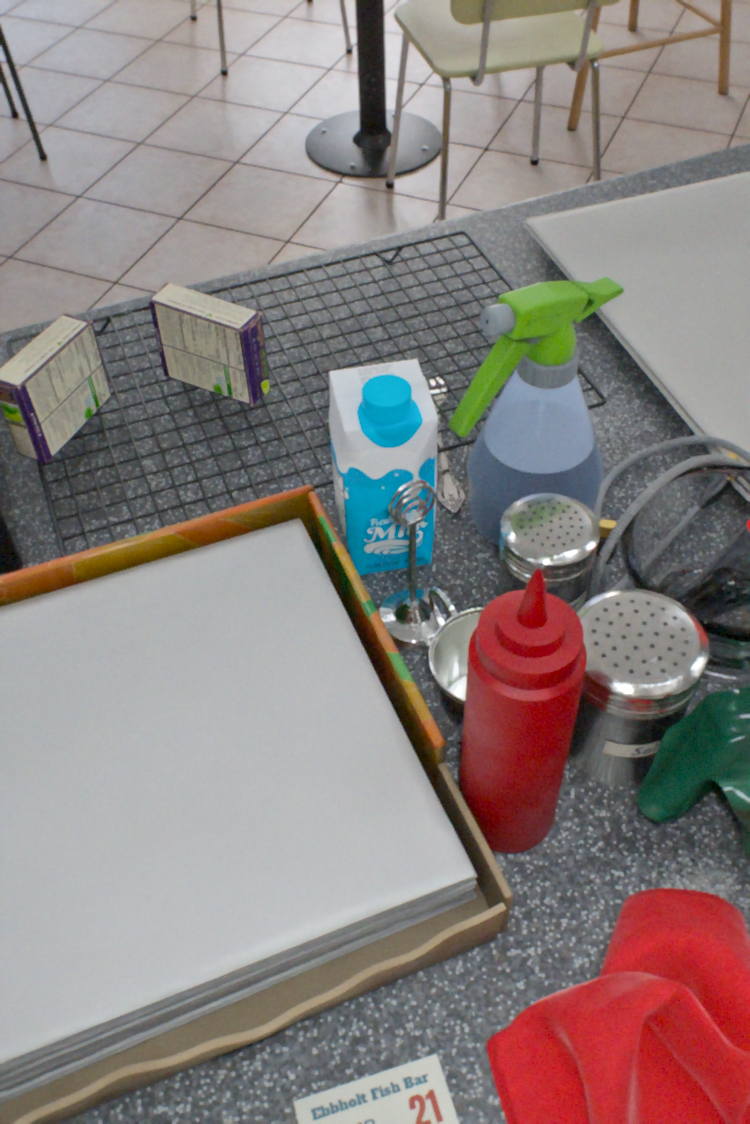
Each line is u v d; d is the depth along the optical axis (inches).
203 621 25.30
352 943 21.51
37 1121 18.00
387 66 127.55
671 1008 19.60
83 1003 19.45
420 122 117.24
